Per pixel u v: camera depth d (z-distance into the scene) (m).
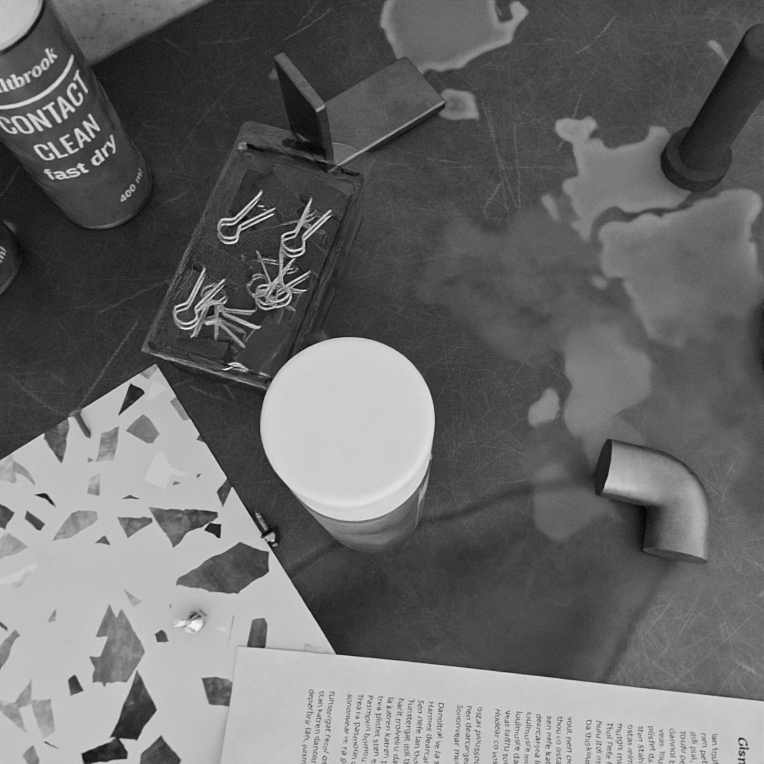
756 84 0.394
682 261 0.465
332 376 0.250
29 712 0.392
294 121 0.481
